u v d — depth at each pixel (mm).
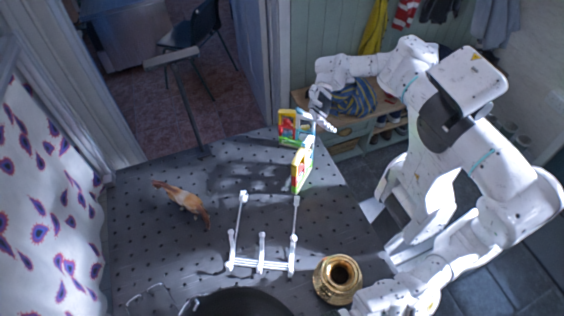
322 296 818
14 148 663
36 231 659
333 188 1131
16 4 977
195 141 2260
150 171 1186
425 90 667
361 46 1754
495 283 1583
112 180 1124
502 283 1580
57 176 822
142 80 2726
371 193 1970
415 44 754
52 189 793
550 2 1597
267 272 954
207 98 2554
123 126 1724
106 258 1703
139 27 2494
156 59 861
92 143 1031
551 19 1627
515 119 2086
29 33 1070
